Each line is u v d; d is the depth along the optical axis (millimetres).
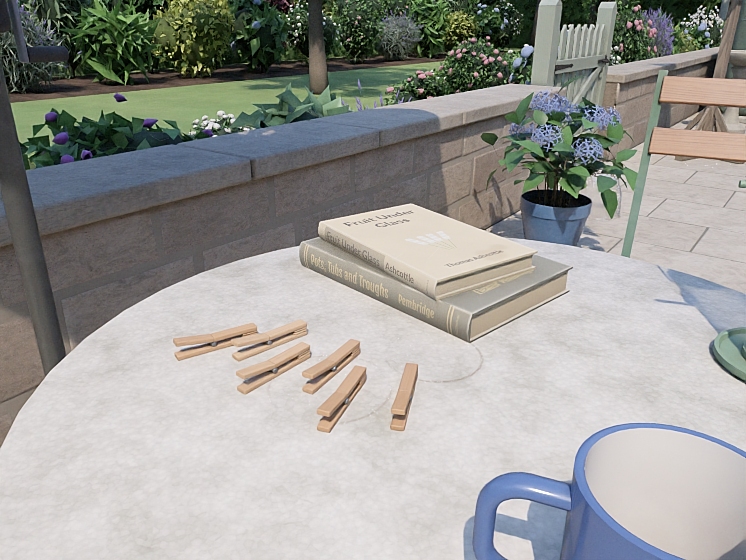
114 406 448
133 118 2002
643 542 212
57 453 400
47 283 954
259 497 365
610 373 495
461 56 5324
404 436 419
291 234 1924
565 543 257
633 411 447
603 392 470
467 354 521
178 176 1499
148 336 546
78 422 430
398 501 362
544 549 330
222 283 655
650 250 2831
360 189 2157
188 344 507
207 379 482
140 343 534
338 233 666
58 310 1361
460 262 584
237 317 582
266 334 525
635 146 5203
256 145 1843
